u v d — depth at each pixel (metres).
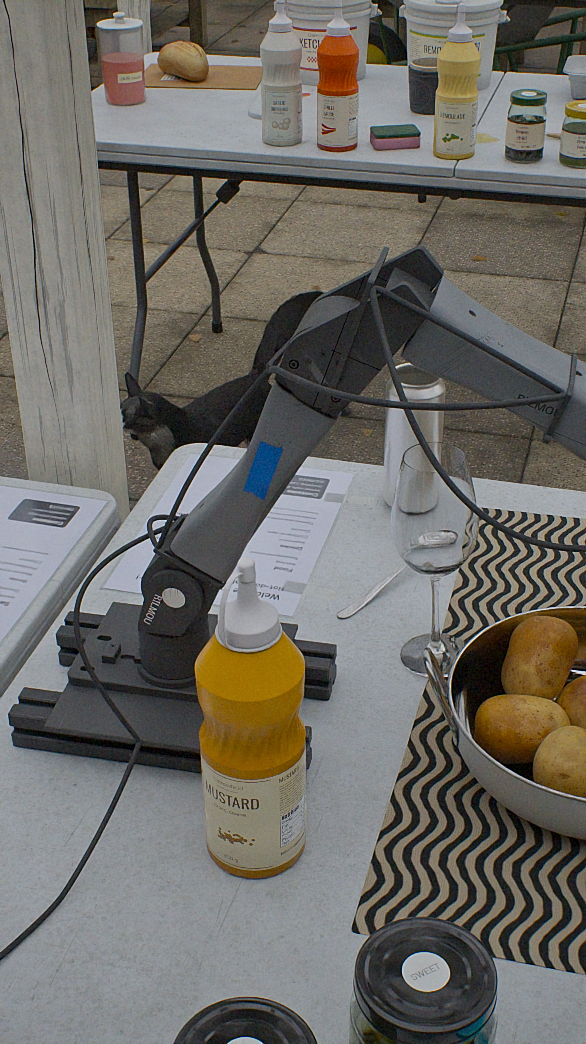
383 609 1.384
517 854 1.095
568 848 1.101
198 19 6.431
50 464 1.645
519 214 4.488
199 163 2.732
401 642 1.337
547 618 1.200
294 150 2.696
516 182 2.579
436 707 1.251
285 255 4.206
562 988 0.986
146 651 1.186
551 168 2.583
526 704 1.142
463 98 2.566
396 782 1.168
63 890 1.059
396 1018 0.777
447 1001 0.787
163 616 1.145
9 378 3.494
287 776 1.027
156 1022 0.965
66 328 1.533
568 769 1.081
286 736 1.014
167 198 4.660
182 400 3.376
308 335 0.968
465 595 1.401
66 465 1.640
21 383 1.591
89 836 1.119
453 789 1.159
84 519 1.534
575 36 4.887
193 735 1.155
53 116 1.397
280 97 2.663
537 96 2.552
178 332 3.720
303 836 1.088
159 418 2.713
